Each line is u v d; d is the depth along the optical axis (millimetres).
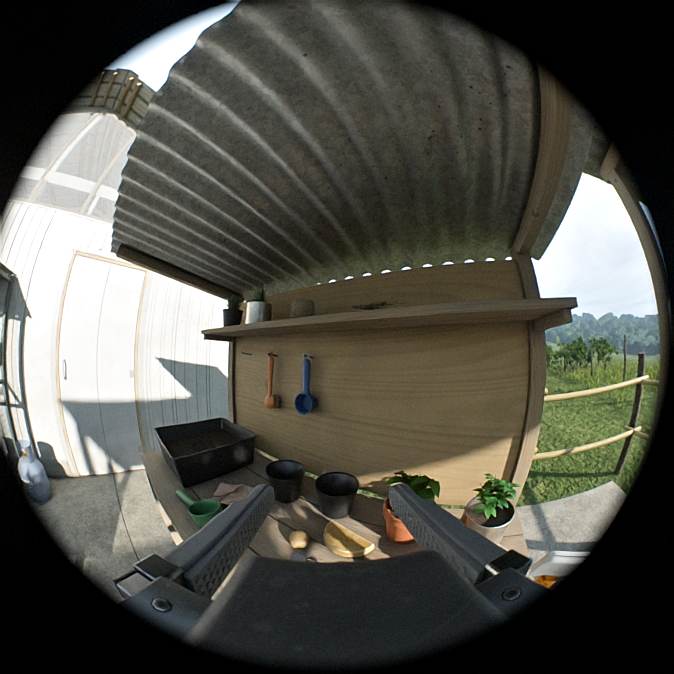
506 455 324
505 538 160
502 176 208
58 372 586
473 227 382
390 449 508
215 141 209
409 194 341
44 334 471
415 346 513
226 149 232
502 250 408
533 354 320
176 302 1738
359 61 89
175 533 432
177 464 406
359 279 625
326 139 232
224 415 2164
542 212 199
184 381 1775
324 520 387
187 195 340
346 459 576
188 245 550
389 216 418
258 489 94
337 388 626
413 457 468
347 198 377
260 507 77
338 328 565
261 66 90
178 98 101
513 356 362
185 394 1759
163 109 105
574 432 1107
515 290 369
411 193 337
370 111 174
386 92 133
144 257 551
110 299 1106
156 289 1529
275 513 401
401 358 530
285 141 239
